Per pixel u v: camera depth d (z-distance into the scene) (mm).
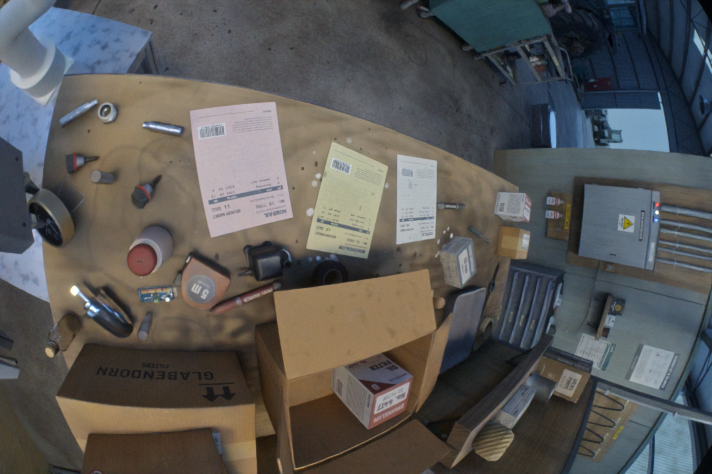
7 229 99
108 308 258
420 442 400
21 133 219
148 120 291
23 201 134
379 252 566
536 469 314
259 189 407
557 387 561
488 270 889
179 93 308
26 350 522
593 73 6396
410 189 592
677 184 787
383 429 434
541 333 1585
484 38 1651
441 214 670
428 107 1791
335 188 484
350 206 508
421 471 328
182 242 350
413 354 488
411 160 581
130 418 194
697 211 595
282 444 210
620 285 1286
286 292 316
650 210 979
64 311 236
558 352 636
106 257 281
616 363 1173
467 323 851
